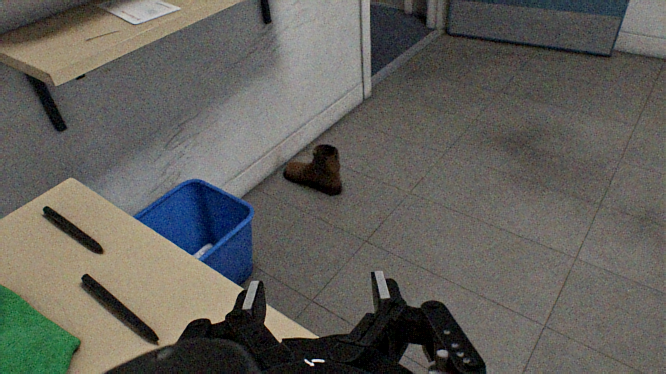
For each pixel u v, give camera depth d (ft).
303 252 5.199
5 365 1.337
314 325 4.466
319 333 4.394
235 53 5.118
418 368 4.040
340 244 5.243
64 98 3.799
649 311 4.253
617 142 6.221
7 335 1.440
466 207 5.519
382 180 6.035
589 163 5.938
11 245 1.842
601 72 7.699
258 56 5.417
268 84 5.725
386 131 6.890
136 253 1.748
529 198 5.542
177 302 1.556
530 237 5.072
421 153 6.405
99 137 4.174
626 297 4.389
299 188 6.057
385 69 8.416
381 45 9.239
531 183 5.742
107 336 1.475
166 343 1.438
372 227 5.403
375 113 7.300
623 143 6.193
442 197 5.689
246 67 5.327
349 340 0.635
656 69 7.627
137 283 1.634
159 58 4.381
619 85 7.336
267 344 0.655
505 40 8.826
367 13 6.809
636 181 5.604
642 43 7.946
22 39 3.128
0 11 3.223
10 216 1.984
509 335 4.201
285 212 5.728
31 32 3.222
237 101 5.405
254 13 5.130
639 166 5.809
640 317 4.215
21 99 3.537
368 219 5.509
